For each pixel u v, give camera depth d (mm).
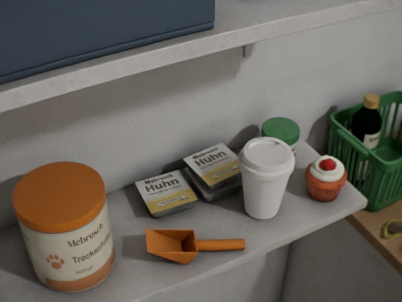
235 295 1395
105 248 802
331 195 934
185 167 1037
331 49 1041
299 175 1008
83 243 755
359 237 1084
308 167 951
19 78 417
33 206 745
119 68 442
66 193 764
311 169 934
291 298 1449
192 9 453
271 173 842
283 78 1026
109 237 812
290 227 907
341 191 970
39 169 807
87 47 429
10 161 855
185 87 932
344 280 1179
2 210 901
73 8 404
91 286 815
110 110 889
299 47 999
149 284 824
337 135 1101
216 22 486
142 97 903
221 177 931
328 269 1231
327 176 913
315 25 512
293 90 1057
